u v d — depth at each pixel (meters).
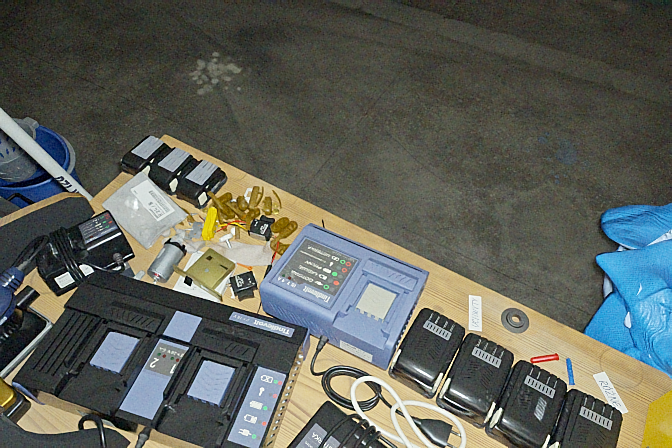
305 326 0.795
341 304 0.756
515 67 2.431
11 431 0.500
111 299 0.760
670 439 0.644
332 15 2.680
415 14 2.685
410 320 0.839
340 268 0.803
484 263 1.788
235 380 0.684
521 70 2.418
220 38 2.556
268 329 0.741
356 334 0.739
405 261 0.906
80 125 2.185
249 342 0.718
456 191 1.979
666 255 0.879
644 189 1.990
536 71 2.414
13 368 0.784
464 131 2.174
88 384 0.689
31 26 2.609
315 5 2.734
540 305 1.693
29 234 0.853
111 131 2.164
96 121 2.200
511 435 0.685
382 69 2.418
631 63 2.453
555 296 1.713
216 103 2.271
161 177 0.968
